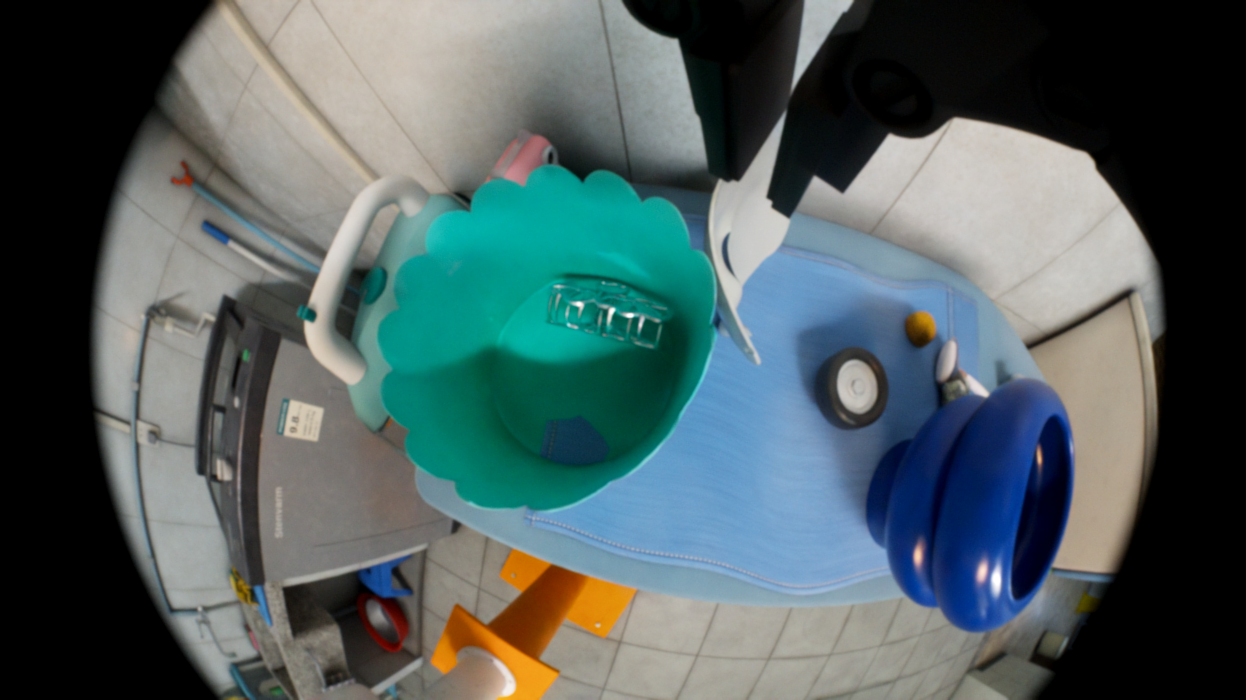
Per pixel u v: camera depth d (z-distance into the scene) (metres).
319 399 0.429
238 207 0.346
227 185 0.271
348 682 0.293
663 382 0.244
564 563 0.213
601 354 0.254
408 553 0.859
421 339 0.184
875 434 0.207
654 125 0.251
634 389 0.244
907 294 0.235
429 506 0.813
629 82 0.208
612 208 0.182
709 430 0.229
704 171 0.293
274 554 0.242
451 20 0.139
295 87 0.142
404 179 0.234
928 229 0.230
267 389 0.298
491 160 0.332
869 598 0.163
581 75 0.207
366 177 0.350
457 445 0.167
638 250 0.208
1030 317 0.213
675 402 0.179
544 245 0.234
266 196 0.400
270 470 0.289
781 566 0.188
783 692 0.629
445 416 0.180
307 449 0.392
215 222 0.271
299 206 0.464
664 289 0.220
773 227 0.246
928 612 0.593
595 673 0.771
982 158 0.115
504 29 0.158
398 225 0.268
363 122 0.247
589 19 0.151
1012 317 0.246
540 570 0.922
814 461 0.210
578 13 0.145
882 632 0.634
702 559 0.199
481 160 0.333
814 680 0.622
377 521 0.583
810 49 0.130
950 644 0.443
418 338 0.181
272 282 0.566
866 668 0.576
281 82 0.115
